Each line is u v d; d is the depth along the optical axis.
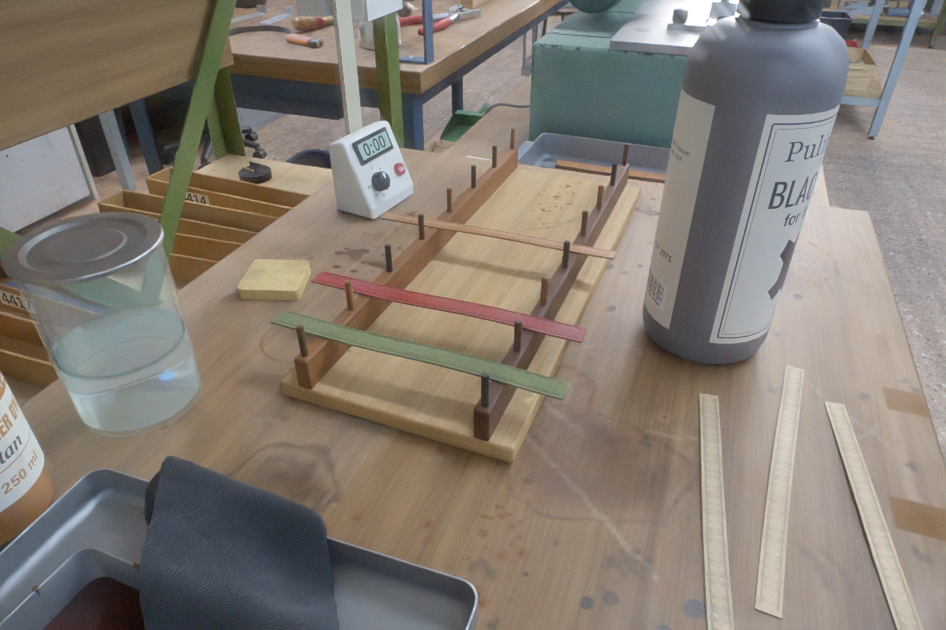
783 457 0.383
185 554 0.295
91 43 0.508
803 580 0.319
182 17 0.587
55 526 0.335
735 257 0.403
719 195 0.386
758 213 0.385
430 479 0.371
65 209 2.638
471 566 0.325
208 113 1.107
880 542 0.335
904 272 2.245
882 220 2.574
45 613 0.286
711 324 0.432
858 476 0.371
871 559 0.329
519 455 0.387
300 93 1.152
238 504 0.322
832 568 0.325
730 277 0.411
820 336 0.485
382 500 0.359
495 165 0.660
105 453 0.387
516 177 0.699
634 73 0.906
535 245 0.525
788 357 0.464
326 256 0.582
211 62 0.613
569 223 0.610
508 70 4.434
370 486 0.367
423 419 0.394
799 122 0.355
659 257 0.443
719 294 0.419
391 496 0.361
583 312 0.502
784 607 0.308
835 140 3.321
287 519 0.316
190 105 0.600
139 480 0.345
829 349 0.472
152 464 0.380
